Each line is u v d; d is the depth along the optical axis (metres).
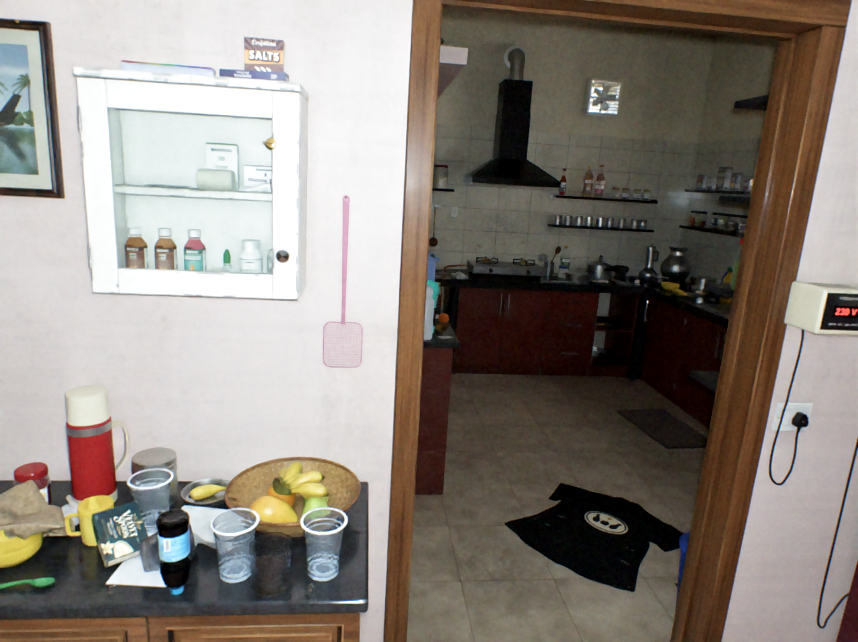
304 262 1.411
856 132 1.519
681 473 3.480
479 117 5.114
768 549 1.807
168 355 1.475
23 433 1.484
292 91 1.206
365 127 1.394
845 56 1.469
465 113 5.094
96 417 1.339
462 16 4.906
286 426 1.551
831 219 1.569
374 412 1.567
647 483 3.335
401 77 1.375
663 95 5.229
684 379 4.415
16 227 1.367
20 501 1.296
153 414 1.507
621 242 5.505
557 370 5.177
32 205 1.359
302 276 1.377
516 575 2.476
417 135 1.400
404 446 1.589
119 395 1.486
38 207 1.362
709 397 4.088
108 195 1.213
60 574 1.160
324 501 1.379
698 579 1.893
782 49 1.581
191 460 1.547
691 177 5.426
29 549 1.169
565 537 2.752
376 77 1.370
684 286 5.163
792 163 1.531
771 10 1.415
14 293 1.401
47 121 1.307
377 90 1.377
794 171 1.523
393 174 1.425
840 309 1.489
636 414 4.363
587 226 5.291
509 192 5.288
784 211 1.556
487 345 5.002
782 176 1.567
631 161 5.333
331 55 1.349
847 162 1.536
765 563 1.819
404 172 1.427
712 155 5.132
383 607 1.714
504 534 2.765
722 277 4.527
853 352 1.672
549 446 3.744
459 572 2.474
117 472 1.534
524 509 2.991
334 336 1.498
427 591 2.347
